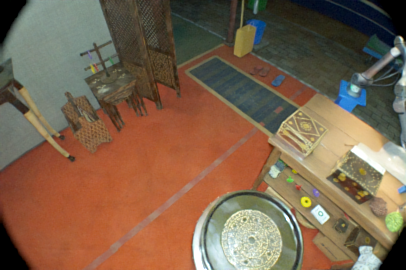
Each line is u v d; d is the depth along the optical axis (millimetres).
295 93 2162
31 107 1381
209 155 1687
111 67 1696
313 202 1128
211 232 750
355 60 2629
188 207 1426
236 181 1547
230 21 2522
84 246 1245
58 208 1394
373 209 662
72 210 1391
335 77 2360
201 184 1532
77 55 1487
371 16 2894
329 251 1153
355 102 1082
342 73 2418
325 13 3533
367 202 701
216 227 761
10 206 1367
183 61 2517
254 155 1688
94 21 1414
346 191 715
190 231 1328
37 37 1191
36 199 1426
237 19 3295
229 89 2194
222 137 1801
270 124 1893
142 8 1482
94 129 1555
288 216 773
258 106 2037
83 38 1438
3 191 1439
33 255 1166
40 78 1378
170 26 1474
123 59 1680
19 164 1610
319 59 2594
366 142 874
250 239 733
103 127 1609
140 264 1197
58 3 1154
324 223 1052
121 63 1743
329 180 758
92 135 1577
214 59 2543
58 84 1514
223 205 813
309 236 1293
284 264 676
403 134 758
